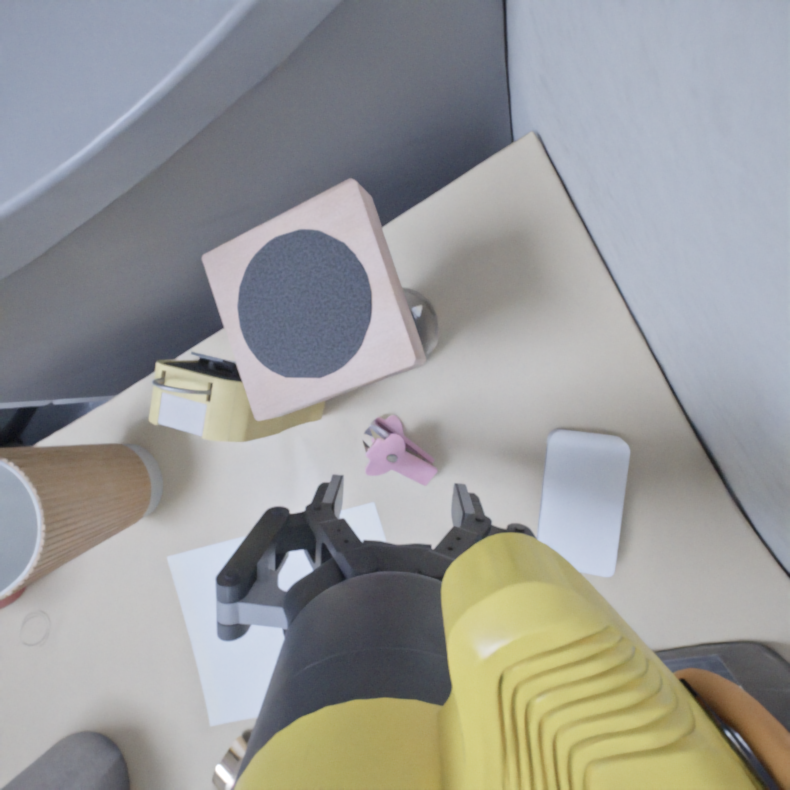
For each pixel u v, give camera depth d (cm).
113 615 44.3
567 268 30.2
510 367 31.7
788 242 12.8
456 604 7.9
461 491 25.2
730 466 26.6
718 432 25.4
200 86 20.4
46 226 24.3
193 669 41.9
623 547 30.3
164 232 30.5
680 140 15.0
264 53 20.3
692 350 22.8
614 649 7.5
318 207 18.6
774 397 17.5
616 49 16.7
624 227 23.5
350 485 36.0
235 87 21.1
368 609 12.4
